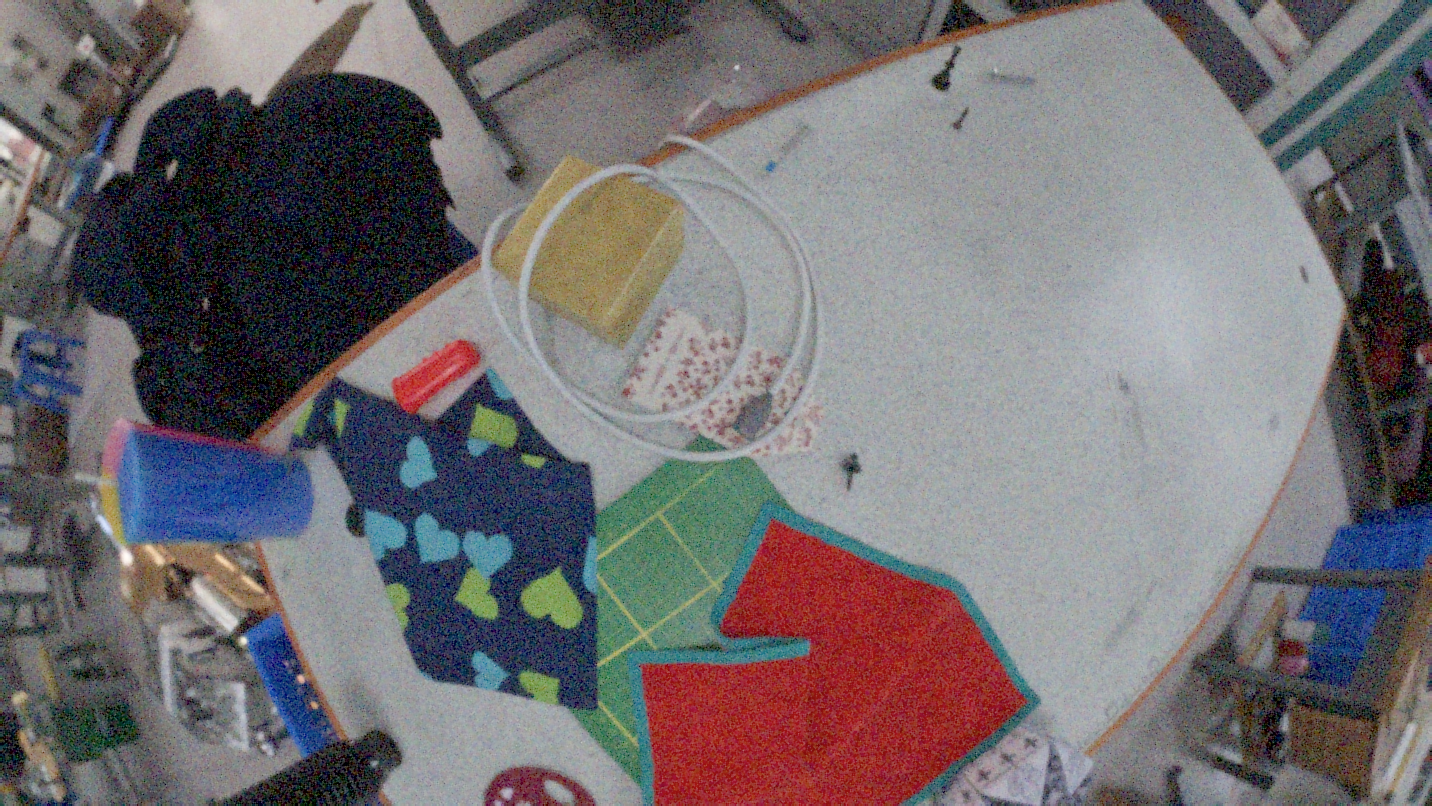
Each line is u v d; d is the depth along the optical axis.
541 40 1.314
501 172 1.195
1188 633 0.234
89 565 0.832
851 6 1.189
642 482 0.270
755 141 0.322
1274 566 0.877
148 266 0.263
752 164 0.317
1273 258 0.304
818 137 0.322
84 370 1.125
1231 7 0.311
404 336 0.296
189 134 0.283
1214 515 0.253
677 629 0.251
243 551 0.881
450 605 0.253
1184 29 0.526
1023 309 0.292
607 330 0.248
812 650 0.245
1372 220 1.087
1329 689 0.333
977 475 0.270
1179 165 0.325
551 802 0.224
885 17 1.108
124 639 0.841
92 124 1.292
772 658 0.235
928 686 0.237
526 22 0.936
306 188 0.407
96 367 1.124
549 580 0.257
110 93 1.342
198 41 1.676
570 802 0.227
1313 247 0.310
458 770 0.230
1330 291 0.296
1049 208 0.310
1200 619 0.235
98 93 1.204
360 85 0.470
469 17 1.371
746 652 0.235
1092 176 0.318
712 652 0.240
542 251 0.248
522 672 0.245
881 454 0.274
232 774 0.765
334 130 0.453
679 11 1.152
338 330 0.463
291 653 0.537
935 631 0.247
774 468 0.274
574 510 0.263
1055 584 0.252
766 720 0.229
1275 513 0.919
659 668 0.244
